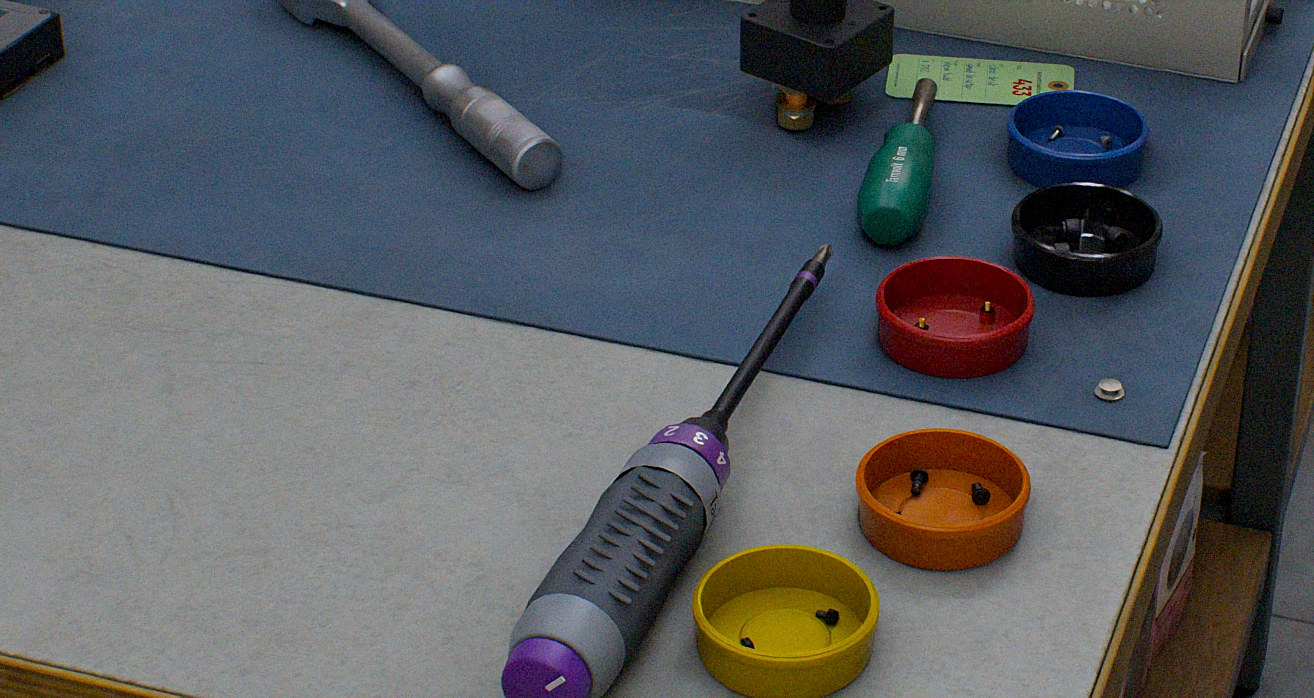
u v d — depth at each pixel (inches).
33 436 45.96
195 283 50.13
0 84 55.19
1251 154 55.61
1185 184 54.47
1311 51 59.62
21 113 55.00
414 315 49.53
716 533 44.47
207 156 53.86
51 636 41.67
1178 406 47.92
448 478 45.44
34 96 55.61
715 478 43.78
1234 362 93.80
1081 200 52.66
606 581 40.78
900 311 49.84
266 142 54.42
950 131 55.91
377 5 59.63
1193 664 80.25
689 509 42.93
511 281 50.47
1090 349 49.33
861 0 55.63
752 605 42.71
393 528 44.24
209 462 45.54
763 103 56.60
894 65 58.10
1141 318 50.26
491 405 47.25
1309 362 93.98
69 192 52.50
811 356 48.78
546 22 59.27
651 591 41.43
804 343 49.12
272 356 48.24
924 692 41.38
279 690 40.84
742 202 53.19
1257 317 82.43
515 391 47.63
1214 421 90.77
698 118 55.95
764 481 45.72
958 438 45.63
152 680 40.91
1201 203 53.87
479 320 49.47
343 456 45.83
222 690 40.79
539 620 40.08
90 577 42.89
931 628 42.66
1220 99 57.54
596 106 56.20
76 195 52.42
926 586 43.54
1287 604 93.73
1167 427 47.37
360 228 51.82
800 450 46.50
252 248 51.07
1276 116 57.01
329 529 44.16
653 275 50.84
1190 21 57.73
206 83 56.36
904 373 48.44
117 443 45.89
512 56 57.89
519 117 53.52
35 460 45.40
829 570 42.78
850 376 48.29
